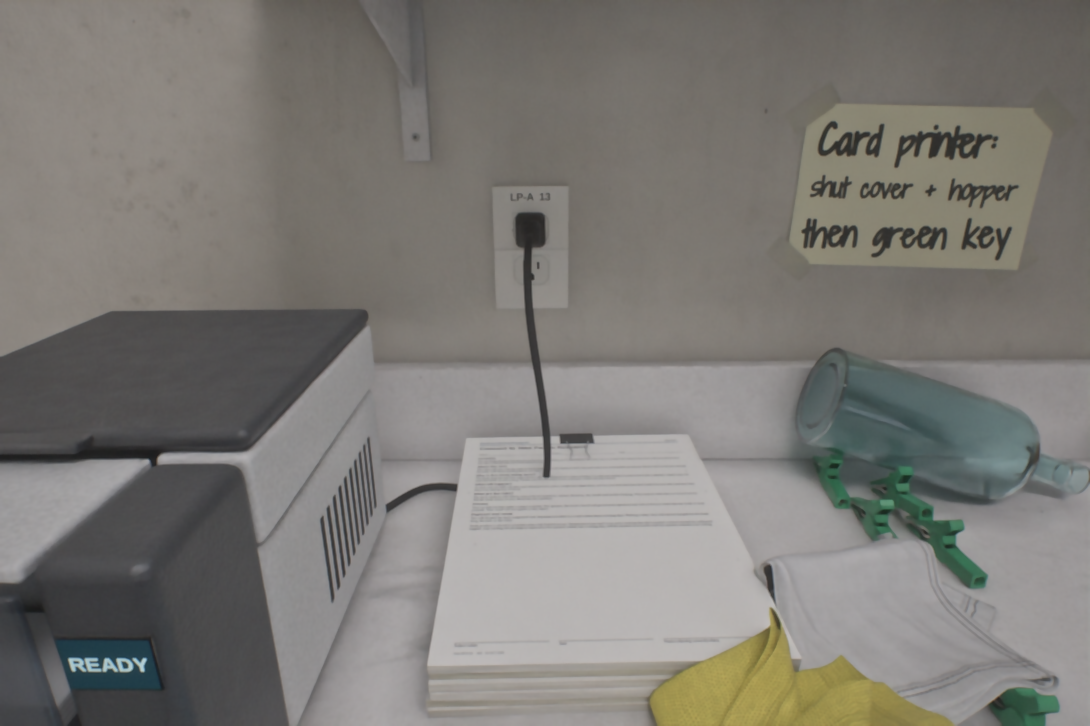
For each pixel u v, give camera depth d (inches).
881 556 17.74
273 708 12.71
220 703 10.67
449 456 26.27
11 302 25.61
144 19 22.11
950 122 22.56
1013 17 21.48
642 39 21.96
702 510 19.83
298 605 13.98
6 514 10.00
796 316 25.08
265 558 12.56
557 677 14.66
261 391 13.34
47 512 10.04
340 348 16.95
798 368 24.67
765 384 24.92
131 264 24.99
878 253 24.12
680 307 25.06
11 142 23.57
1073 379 24.57
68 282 25.28
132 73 22.69
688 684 14.24
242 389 13.46
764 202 23.67
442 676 14.60
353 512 17.93
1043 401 24.89
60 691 10.43
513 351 25.82
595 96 22.60
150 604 9.00
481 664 14.44
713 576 17.04
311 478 15.09
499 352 25.85
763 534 21.26
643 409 25.38
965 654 15.69
